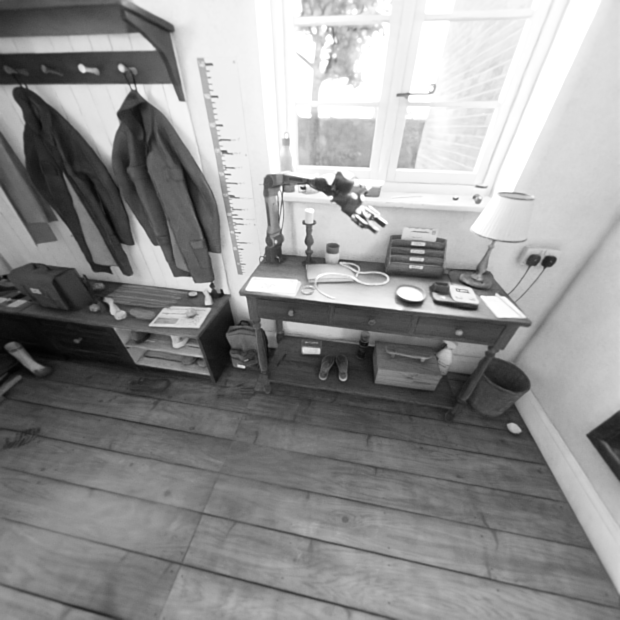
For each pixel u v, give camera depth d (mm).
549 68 924
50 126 1129
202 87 1030
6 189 1321
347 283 1149
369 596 893
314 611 864
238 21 901
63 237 1601
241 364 1593
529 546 1006
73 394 1539
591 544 1014
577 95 870
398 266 1194
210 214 1284
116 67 1014
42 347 1710
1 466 1213
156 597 885
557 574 944
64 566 943
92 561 955
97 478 1177
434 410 1485
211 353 1516
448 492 1152
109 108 1122
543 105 934
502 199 929
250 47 936
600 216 1067
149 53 971
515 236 941
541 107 944
